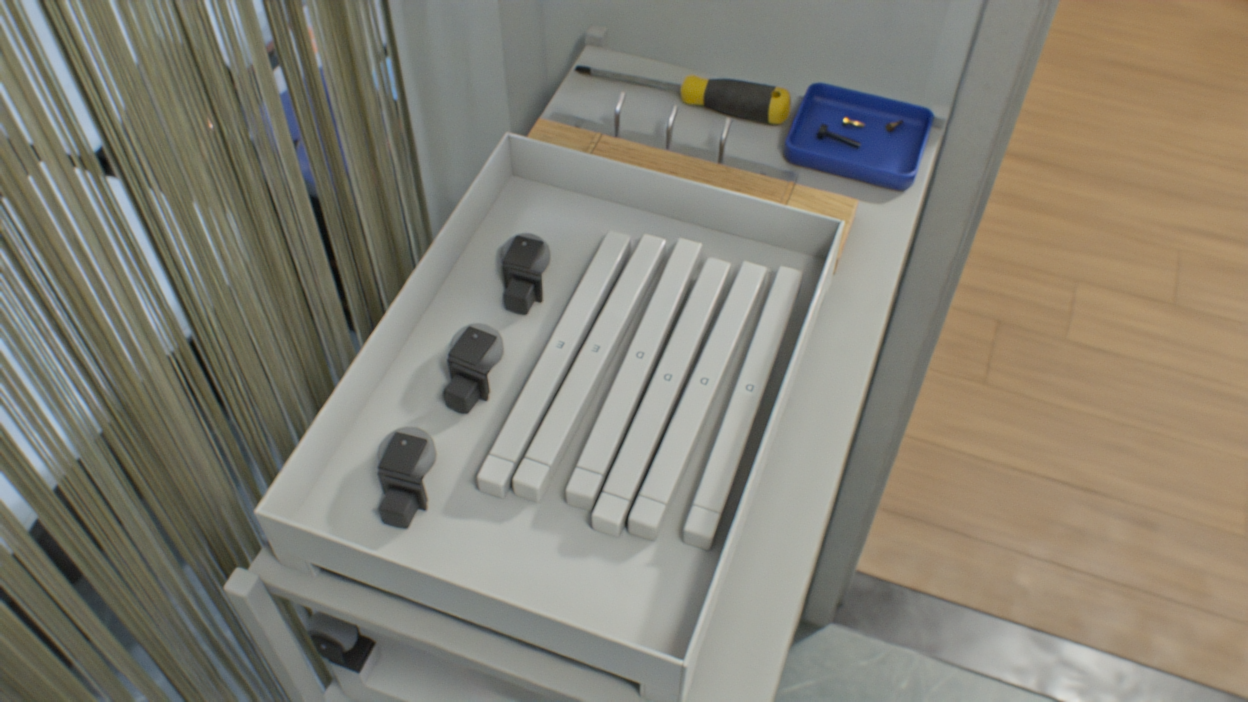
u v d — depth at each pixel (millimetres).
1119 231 2564
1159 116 2816
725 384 835
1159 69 2933
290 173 1104
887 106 1054
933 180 1146
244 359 1100
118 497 967
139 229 1970
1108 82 2898
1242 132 2781
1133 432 2218
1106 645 1941
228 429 1126
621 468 765
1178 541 2068
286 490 740
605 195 951
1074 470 2162
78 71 787
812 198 968
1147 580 2018
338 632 865
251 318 1091
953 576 2020
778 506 801
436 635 737
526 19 1135
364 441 801
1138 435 2214
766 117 1044
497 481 758
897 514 2098
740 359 850
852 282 935
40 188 798
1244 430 2224
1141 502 2119
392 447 766
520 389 831
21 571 898
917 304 1285
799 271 880
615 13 1144
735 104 1044
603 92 1085
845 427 844
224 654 1228
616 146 1007
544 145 932
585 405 809
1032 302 2427
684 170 988
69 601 964
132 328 938
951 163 1122
